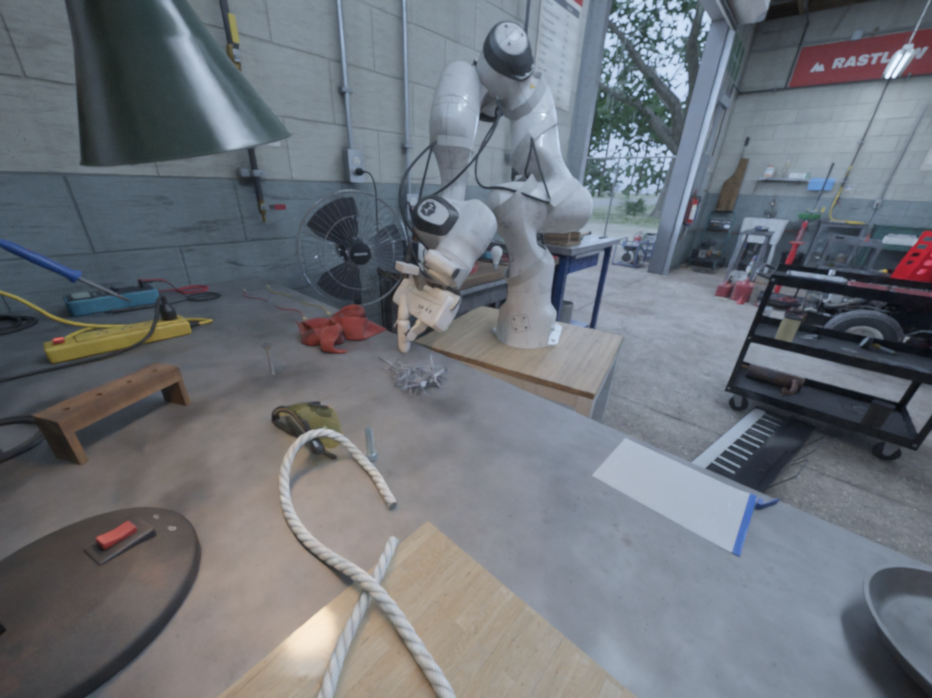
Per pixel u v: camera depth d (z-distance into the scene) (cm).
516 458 49.2
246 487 43.0
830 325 295.7
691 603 32.7
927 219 504.9
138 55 24.0
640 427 208.4
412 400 61.3
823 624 31.5
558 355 90.7
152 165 106.7
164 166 108.7
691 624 31.1
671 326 365.0
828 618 31.9
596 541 38.1
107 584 29.4
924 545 143.7
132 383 50.7
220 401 59.1
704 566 36.0
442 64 168.3
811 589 34.2
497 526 39.3
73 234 99.3
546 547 37.3
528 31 202.4
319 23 126.8
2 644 25.5
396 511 40.7
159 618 28.9
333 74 135.3
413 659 28.1
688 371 275.3
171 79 24.8
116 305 95.5
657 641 29.8
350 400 60.7
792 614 32.1
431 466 47.3
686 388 251.4
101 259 104.9
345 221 127.3
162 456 47.2
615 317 384.5
